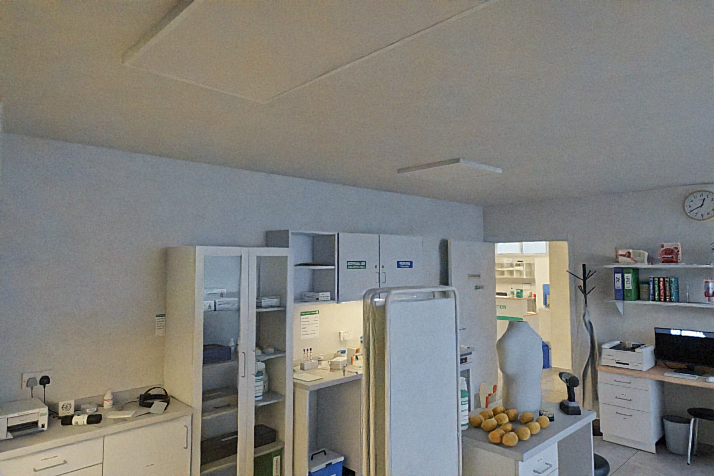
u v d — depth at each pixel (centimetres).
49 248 286.9
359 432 383.4
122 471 265.9
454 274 548.6
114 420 270.8
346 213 458.2
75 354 294.1
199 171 355.1
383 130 270.1
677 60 179.7
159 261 331.7
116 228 313.2
